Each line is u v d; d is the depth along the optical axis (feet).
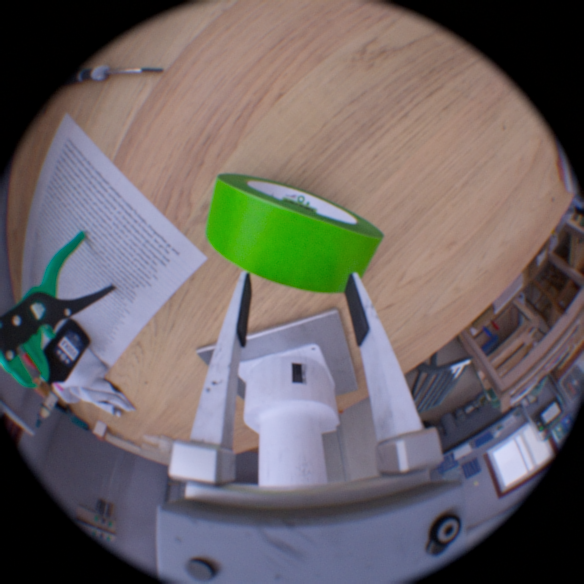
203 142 0.500
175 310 0.838
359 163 0.558
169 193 0.576
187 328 0.898
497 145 0.454
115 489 2.323
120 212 0.583
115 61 0.258
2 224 0.452
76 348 0.800
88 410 1.625
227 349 0.231
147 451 2.202
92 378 0.959
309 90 0.428
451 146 0.497
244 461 4.942
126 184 0.533
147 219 0.613
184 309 0.837
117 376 1.140
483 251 0.733
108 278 0.725
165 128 0.455
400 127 0.482
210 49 0.321
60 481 1.513
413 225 0.674
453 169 0.544
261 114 0.467
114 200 0.555
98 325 0.872
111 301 0.792
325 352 0.978
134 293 0.777
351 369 1.073
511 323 4.779
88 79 0.261
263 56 0.356
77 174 0.465
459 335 4.572
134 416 1.532
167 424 1.572
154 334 0.915
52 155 0.383
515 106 0.318
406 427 0.170
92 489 1.949
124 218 0.598
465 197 0.600
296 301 0.840
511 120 0.368
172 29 0.242
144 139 0.461
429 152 0.520
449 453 8.143
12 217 0.448
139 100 0.380
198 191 0.584
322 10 0.245
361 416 5.503
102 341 0.941
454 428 8.961
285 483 0.556
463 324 0.997
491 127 0.417
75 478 1.832
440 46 0.266
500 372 4.552
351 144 0.525
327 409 0.825
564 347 1.856
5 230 0.498
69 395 1.081
